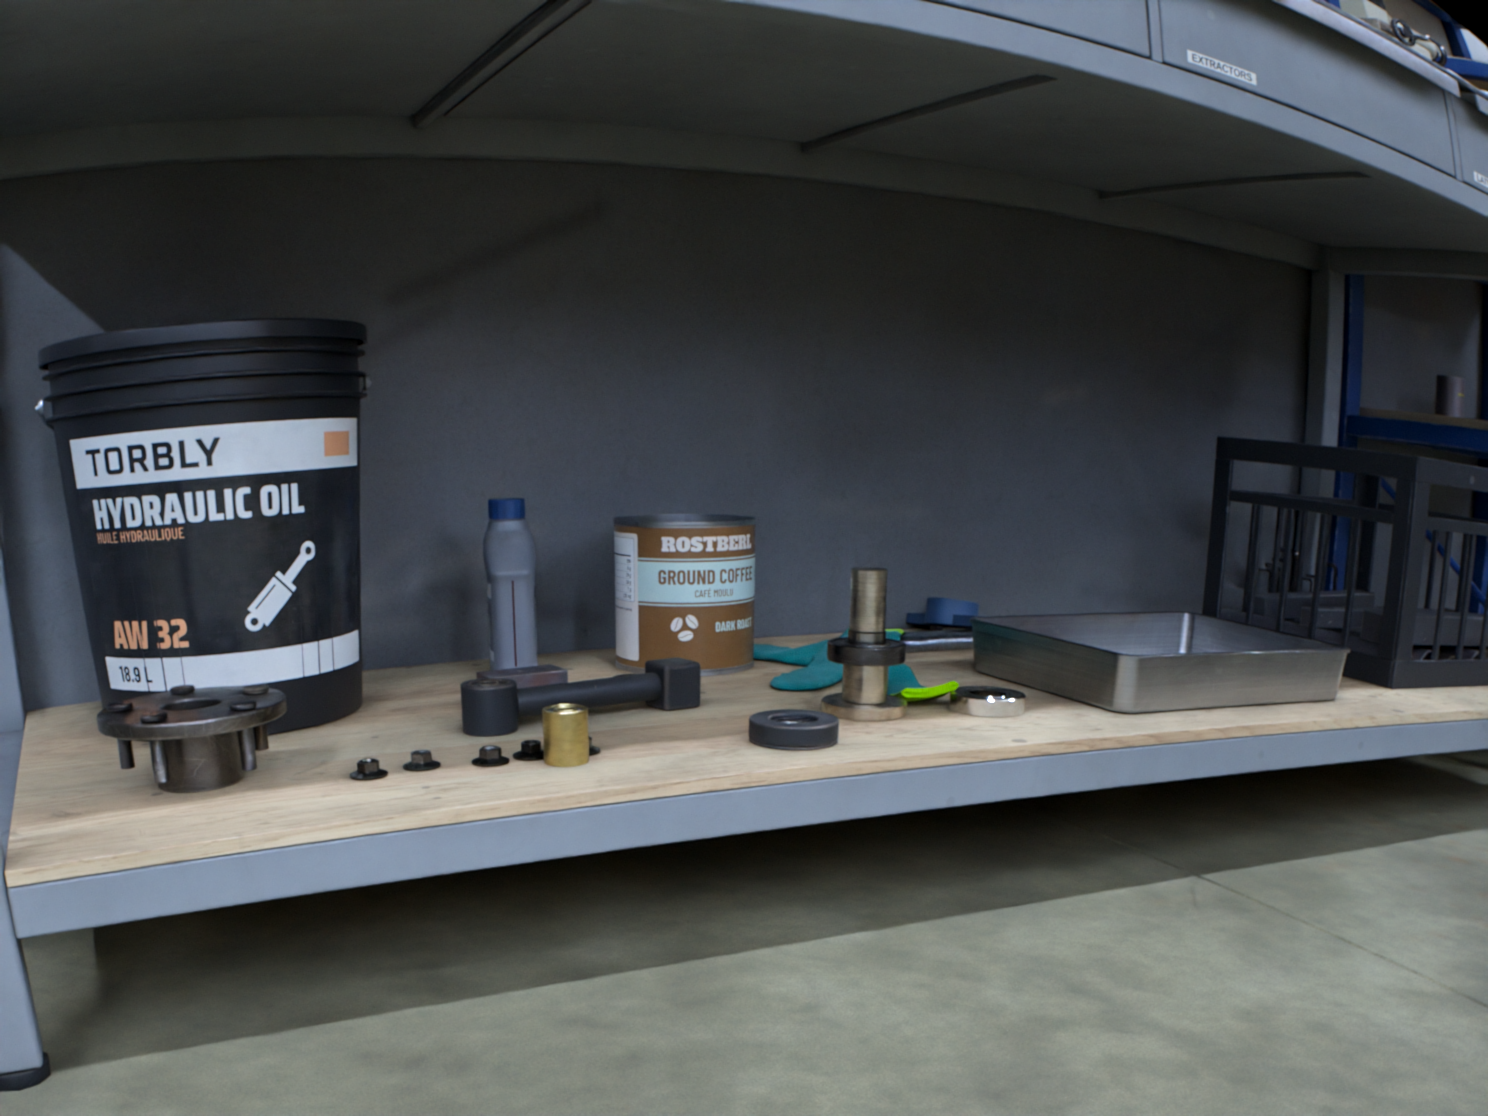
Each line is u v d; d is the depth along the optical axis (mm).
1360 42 900
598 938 1130
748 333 1490
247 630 1118
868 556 1668
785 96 1145
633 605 1385
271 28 859
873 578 1145
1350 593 1432
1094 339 1660
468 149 1261
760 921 1161
